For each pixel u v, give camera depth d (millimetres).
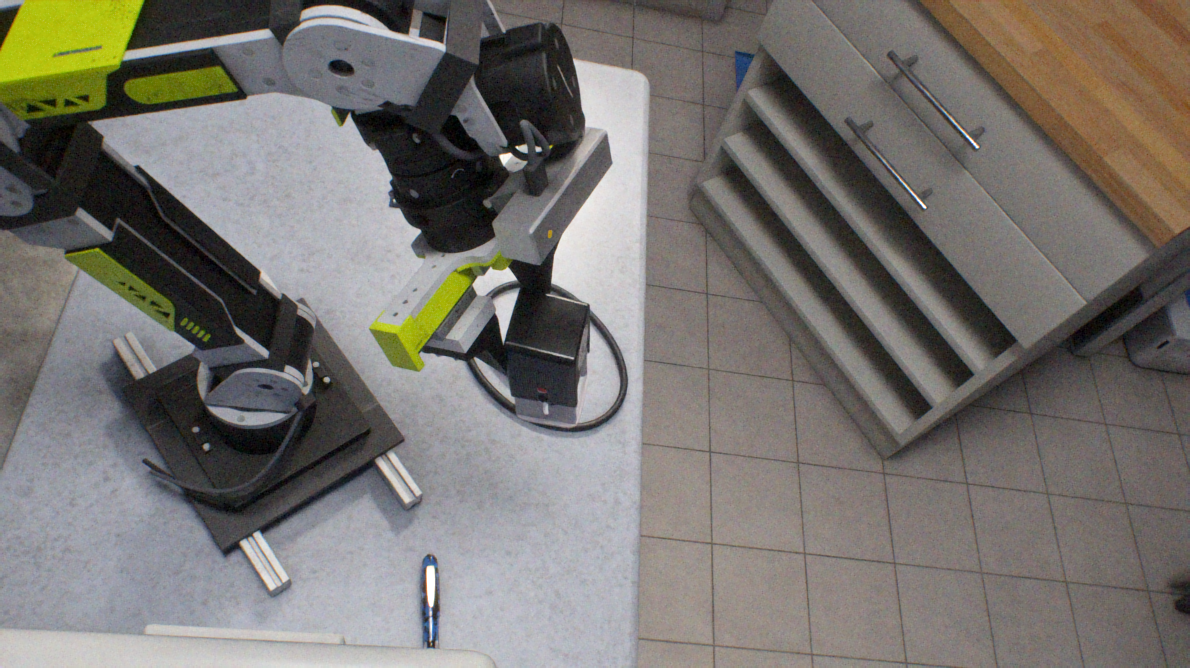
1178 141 1323
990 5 1389
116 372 886
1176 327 2196
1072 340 2309
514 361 607
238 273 685
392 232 1026
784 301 2116
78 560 799
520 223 472
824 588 1874
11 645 457
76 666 458
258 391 748
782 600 1844
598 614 867
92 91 451
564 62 492
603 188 1117
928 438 2101
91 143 567
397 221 1034
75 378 875
